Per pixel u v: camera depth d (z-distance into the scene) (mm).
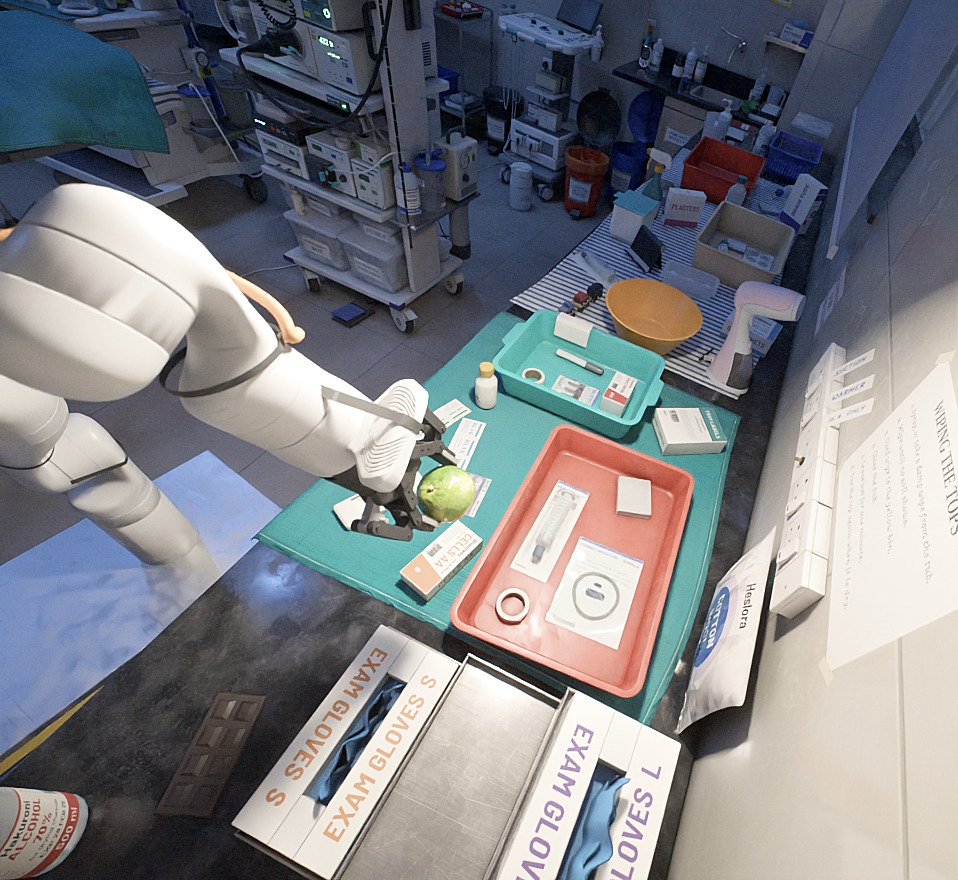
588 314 1346
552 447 958
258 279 2361
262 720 629
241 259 2426
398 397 368
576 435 984
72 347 210
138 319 229
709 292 1496
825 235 1818
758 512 985
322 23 1514
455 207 2063
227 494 979
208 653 662
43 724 707
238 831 542
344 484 394
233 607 704
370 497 424
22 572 819
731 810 533
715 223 1779
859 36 2524
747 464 1111
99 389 226
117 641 787
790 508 676
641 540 917
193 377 290
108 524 754
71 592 816
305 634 702
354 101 1614
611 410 1094
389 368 2176
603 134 3350
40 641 765
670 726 728
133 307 226
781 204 2202
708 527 974
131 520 768
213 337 287
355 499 833
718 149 2269
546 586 820
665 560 853
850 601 481
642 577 869
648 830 452
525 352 1151
